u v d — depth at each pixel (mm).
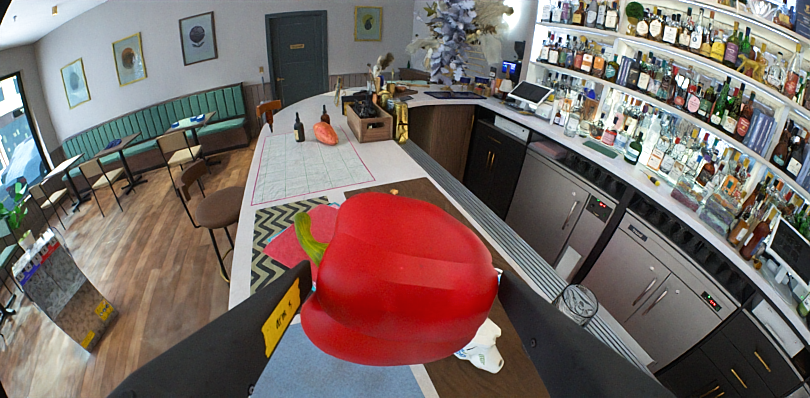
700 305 751
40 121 1299
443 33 2057
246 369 51
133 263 1526
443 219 105
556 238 1734
